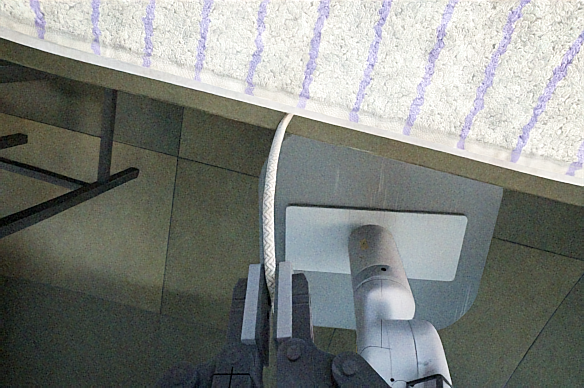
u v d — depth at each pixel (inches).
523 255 40.90
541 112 7.38
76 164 42.68
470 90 7.36
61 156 42.49
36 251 48.35
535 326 44.29
